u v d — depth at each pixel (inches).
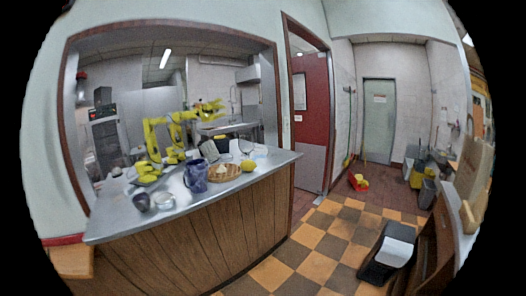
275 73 33.81
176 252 22.05
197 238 25.44
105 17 7.21
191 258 24.52
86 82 53.79
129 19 10.63
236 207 31.81
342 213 62.60
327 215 63.78
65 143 7.61
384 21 33.52
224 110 158.20
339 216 61.07
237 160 31.21
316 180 80.55
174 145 26.16
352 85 95.84
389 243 22.22
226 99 157.55
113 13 7.97
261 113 155.34
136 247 16.21
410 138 79.88
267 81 36.07
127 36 13.11
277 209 43.63
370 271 26.91
